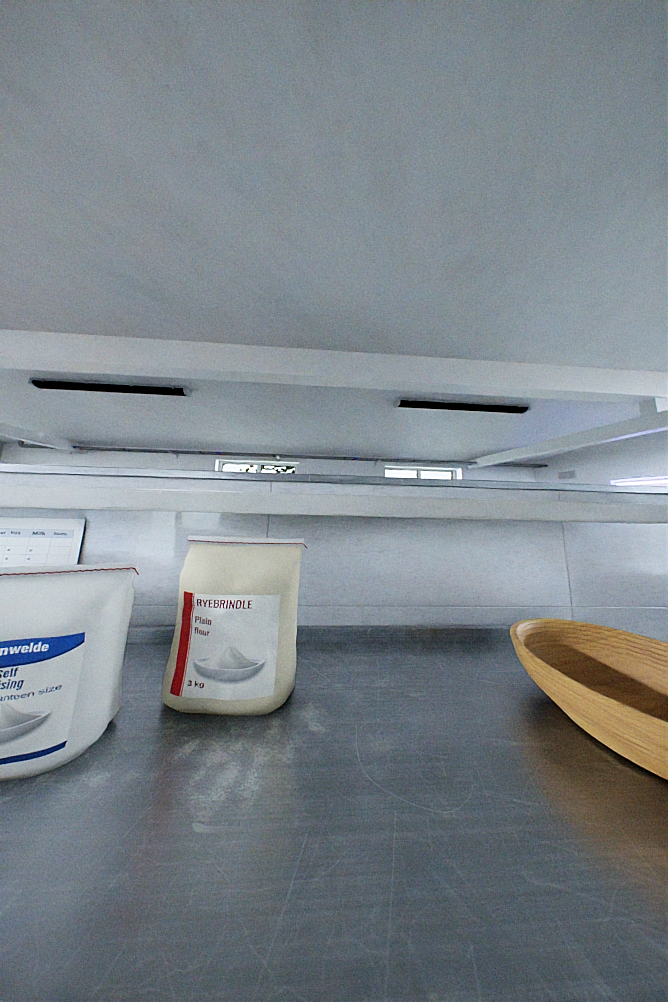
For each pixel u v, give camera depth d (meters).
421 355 1.694
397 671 0.359
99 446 3.492
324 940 0.136
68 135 0.603
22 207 0.783
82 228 0.847
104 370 1.638
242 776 0.216
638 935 0.140
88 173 0.682
